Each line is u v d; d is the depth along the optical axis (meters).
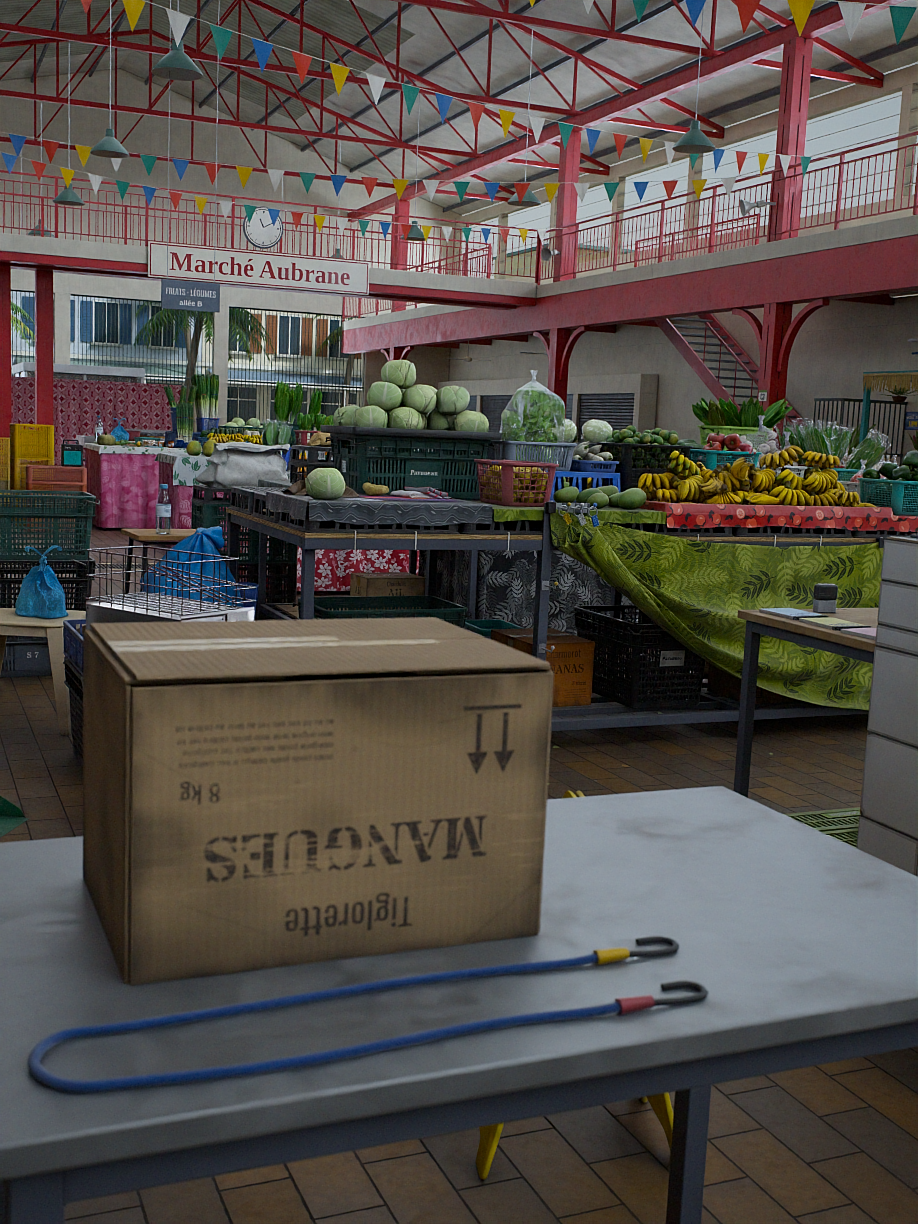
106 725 1.101
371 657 1.123
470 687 1.108
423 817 1.109
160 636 1.183
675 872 1.358
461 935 1.140
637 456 5.774
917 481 5.646
